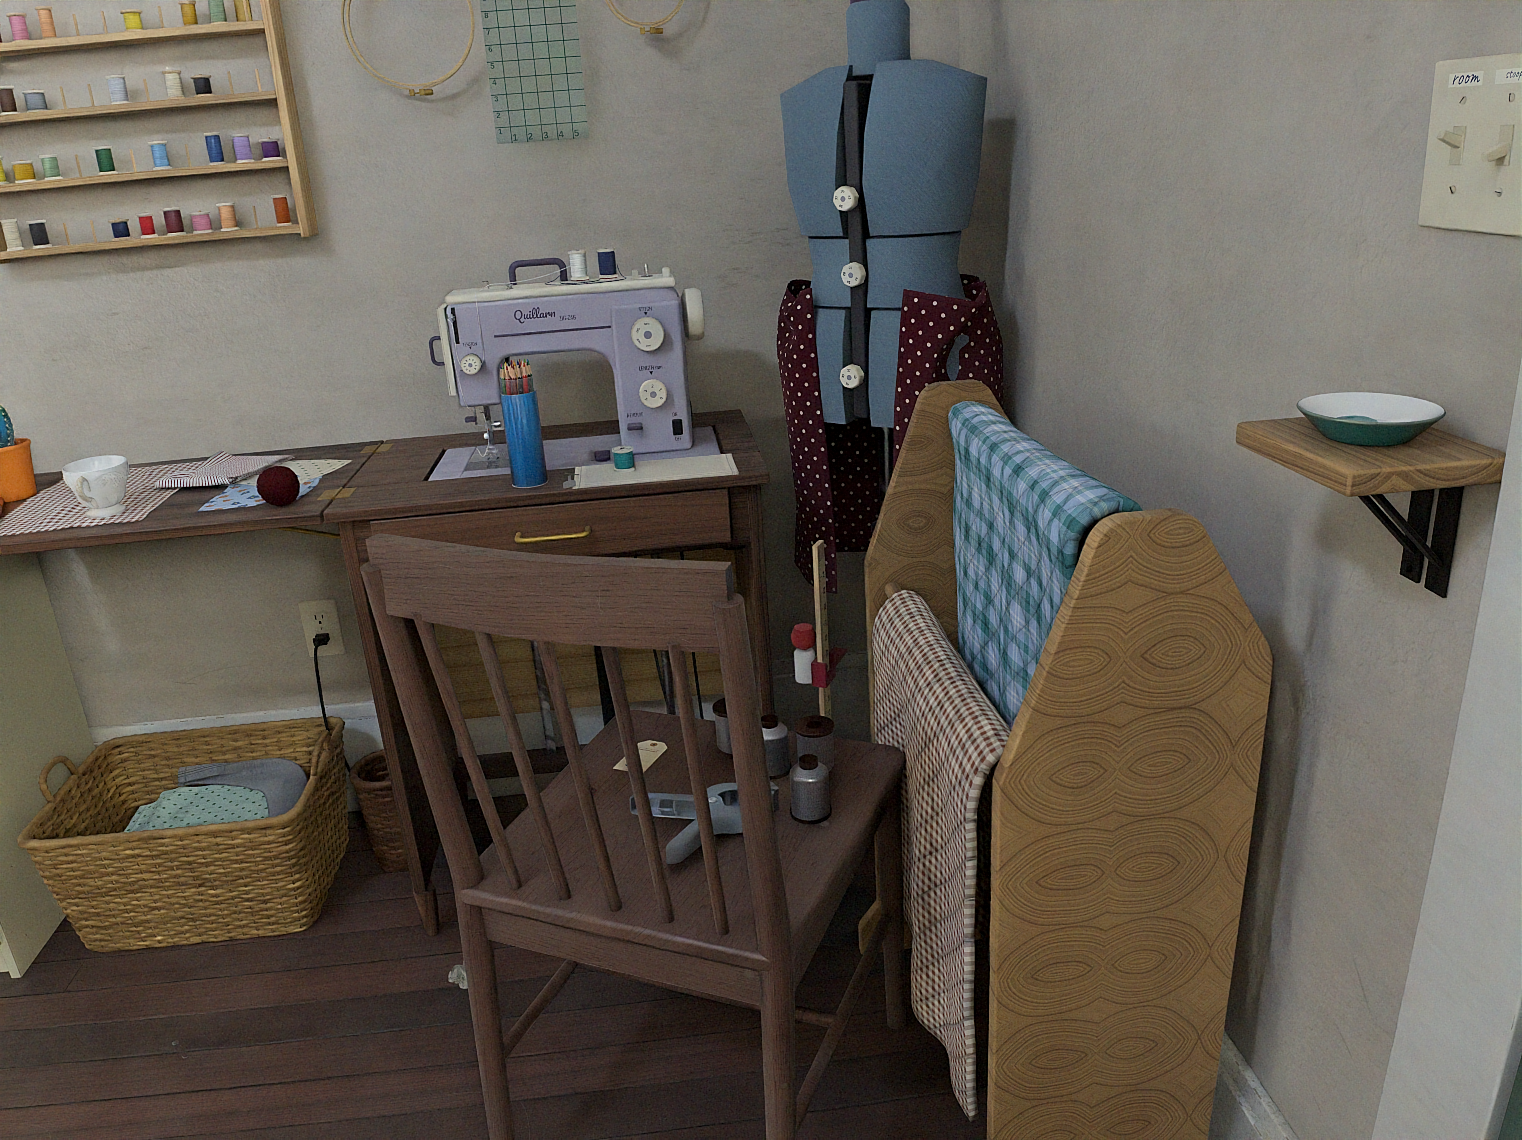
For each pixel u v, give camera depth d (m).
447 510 1.573
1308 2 0.904
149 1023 1.671
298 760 2.097
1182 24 1.117
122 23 1.718
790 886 1.186
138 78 1.748
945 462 1.473
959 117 1.540
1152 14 1.179
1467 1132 0.803
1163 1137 1.145
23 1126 1.484
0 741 1.798
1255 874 1.140
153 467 1.868
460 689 2.121
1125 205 1.299
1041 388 1.647
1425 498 0.821
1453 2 0.740
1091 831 0.996
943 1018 1.303
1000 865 0.998
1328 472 0.738
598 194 1.892
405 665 1.088
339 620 2.101
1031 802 0.978
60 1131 1.474
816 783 1.278
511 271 1.720
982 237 1.856
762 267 1.965
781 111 1.698
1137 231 1.274
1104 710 0.954
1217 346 1.120
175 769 2.075
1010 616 1.188
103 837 1.726
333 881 2.001
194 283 1.866
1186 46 1.115
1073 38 1.395
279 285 1.884
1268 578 1.066
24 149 1.763
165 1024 1.668
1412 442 0.770
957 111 1.535
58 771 1.964
